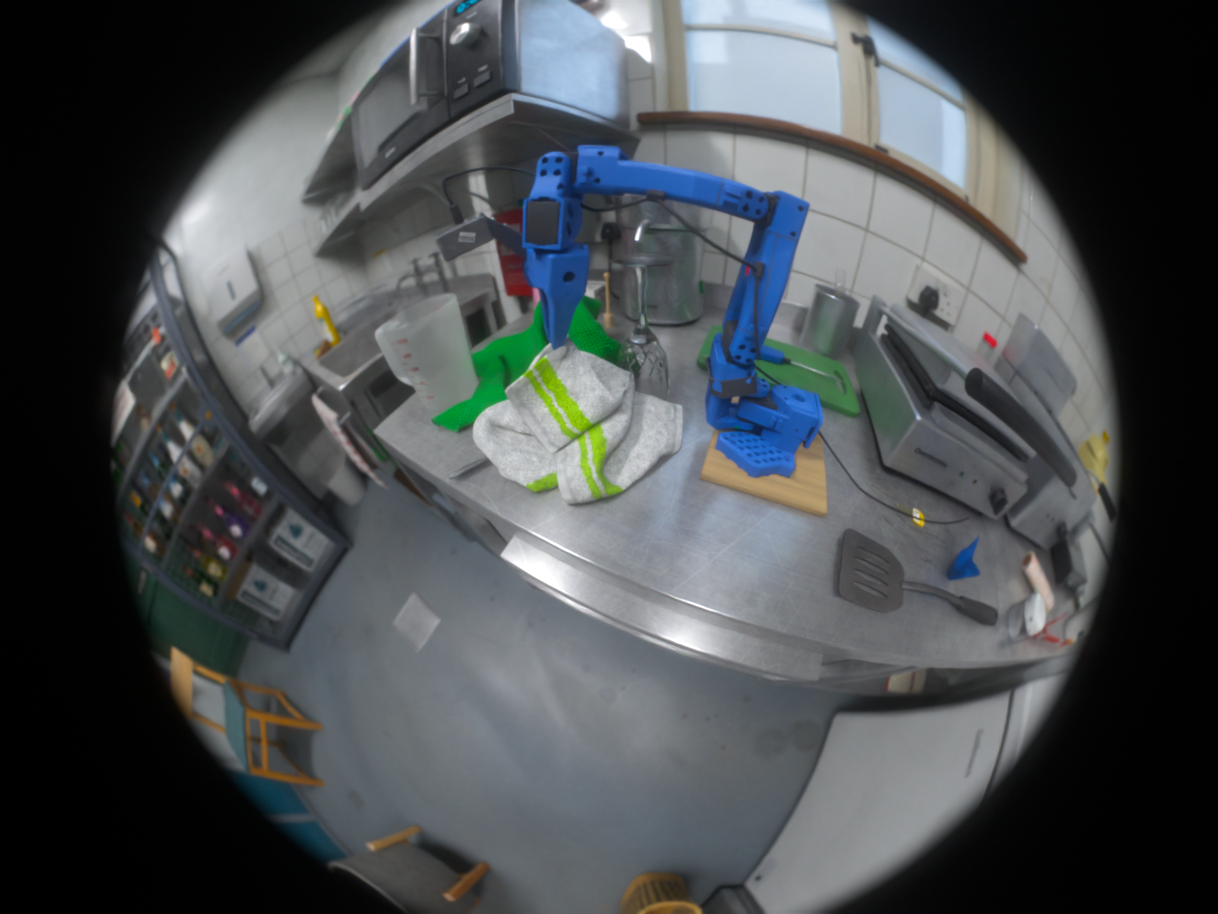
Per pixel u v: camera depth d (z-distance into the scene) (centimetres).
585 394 27.1
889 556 19.9
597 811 45.2
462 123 17.0
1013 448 12.3
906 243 27.7
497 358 42.6
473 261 81.3
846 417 34.5
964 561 15.5
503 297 89.1
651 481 28.8
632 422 31.6
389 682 70.6
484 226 15.7
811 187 32.1
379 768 39.7
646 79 24.7
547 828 38.0
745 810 39.0
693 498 27.2
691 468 29.7
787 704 67.0
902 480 26.3
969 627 11.2
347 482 121.8
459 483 29.4
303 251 62.8
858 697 59.6
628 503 27.2
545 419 27.9
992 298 17.9
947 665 11.2
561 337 24.2
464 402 37.0
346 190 63.8
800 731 57.8
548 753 61.7
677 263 43.0
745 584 21.2
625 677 82.1
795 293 51.2
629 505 27.1
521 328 55.8
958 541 18.6
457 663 82.3
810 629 17.7
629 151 41.4
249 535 52.2
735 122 26.8
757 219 13.5
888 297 38.5
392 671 74.4
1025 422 6.9
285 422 76.0
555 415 27.7
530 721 69.9
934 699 37.6
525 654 87.5
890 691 45.6
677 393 38.2
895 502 24.4
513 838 32.1
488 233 16.2
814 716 60.5
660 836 35.7
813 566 21.4
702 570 22.4
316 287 81.7
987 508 17.2
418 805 32.8
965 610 12.0
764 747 57.0
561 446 28.3
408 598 98.3
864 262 37.0
